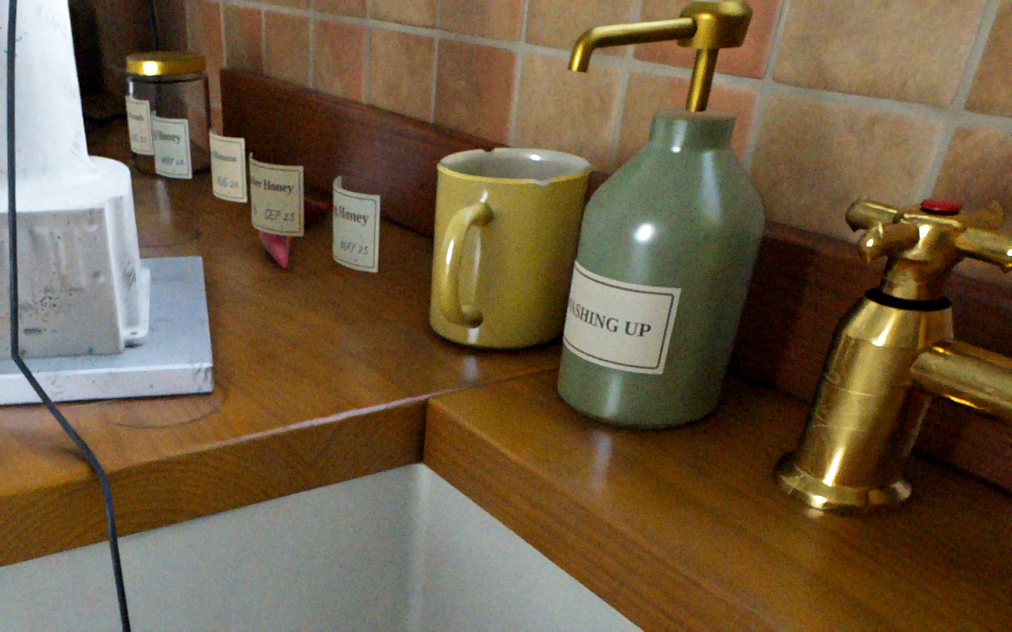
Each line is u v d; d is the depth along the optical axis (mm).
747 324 509
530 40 618
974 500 413
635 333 446
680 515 409
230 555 520
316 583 557
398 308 622
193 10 1057
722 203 416
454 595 552
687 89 525
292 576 546
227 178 767
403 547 571
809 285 471
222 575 525
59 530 461
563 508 433
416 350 564
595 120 589
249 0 938
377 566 570
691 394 462
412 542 570
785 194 490
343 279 672
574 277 468
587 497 423
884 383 378
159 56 902
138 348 529
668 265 425
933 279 361
